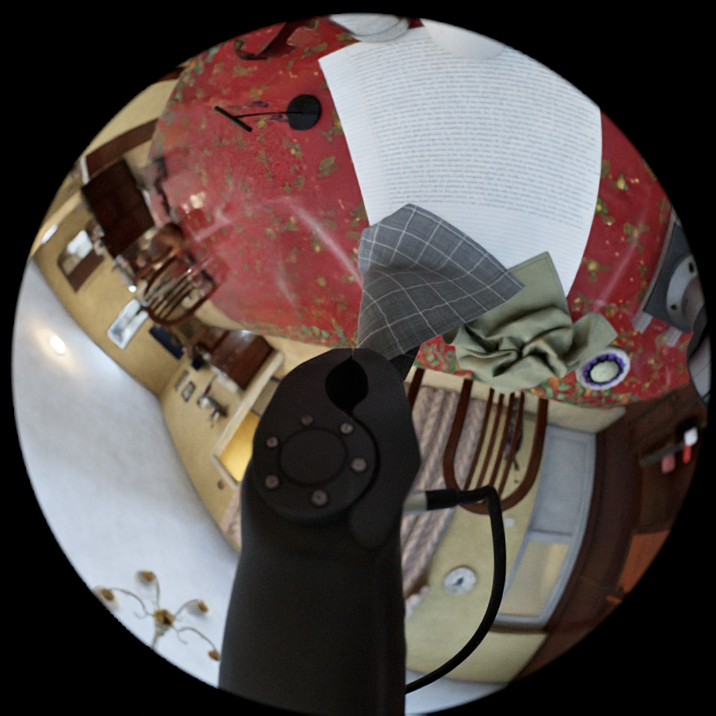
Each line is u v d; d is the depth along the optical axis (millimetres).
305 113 120
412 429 70
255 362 3041
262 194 259
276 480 52
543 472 1244
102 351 2446
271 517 51
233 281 559
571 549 657
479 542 1047
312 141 161
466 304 196
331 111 118
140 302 3330
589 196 70
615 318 135
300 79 73
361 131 137
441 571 995
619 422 793
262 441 65
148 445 1943
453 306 196
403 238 248
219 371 2913
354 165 181
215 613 471
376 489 51
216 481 2060
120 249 1138
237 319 811
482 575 853
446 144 120
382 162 167
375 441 68
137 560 389
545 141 59
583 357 212
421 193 185
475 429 1572
